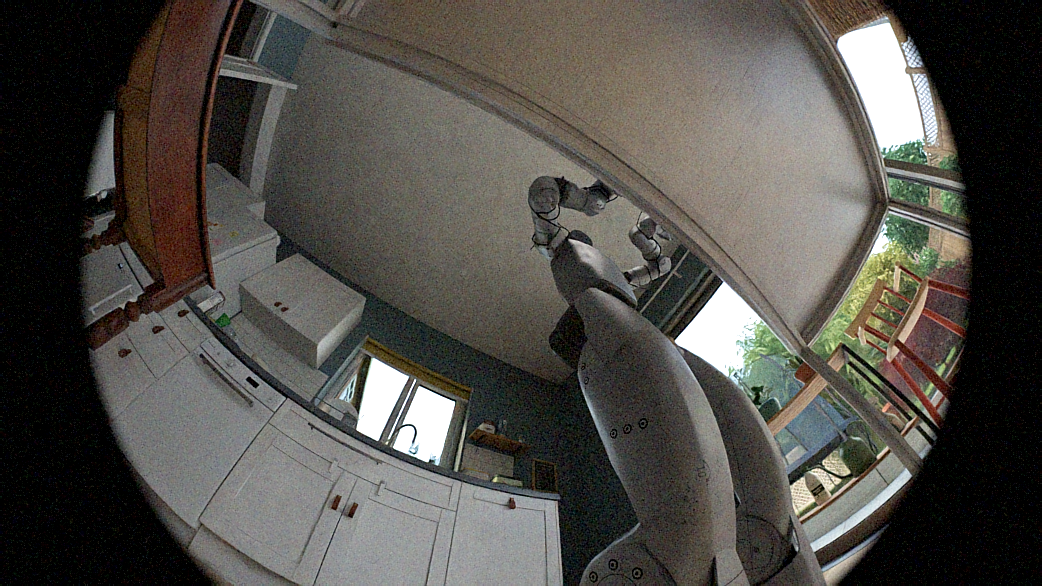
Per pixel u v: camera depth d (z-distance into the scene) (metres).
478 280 2.471
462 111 1.881
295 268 1.739
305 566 0.303
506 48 0.314
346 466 0.753
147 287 0.210
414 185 2.119
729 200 0.397
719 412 0.255
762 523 0.115
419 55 0.289
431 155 2.021
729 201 0.398
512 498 1.020
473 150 2.011
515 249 2.347
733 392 0.259
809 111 0.301
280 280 1.536
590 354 0.246
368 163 2.027
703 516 0.078
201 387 0.503
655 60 0.311
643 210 0.413
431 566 0.556
